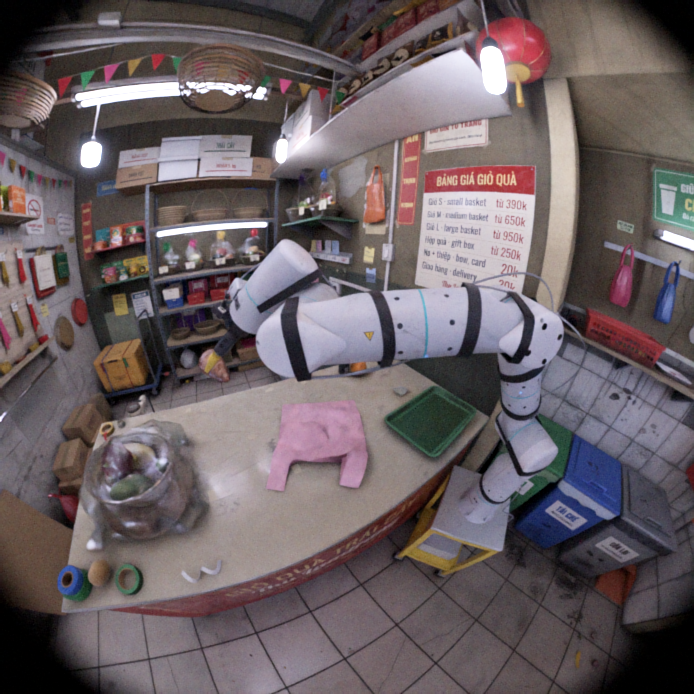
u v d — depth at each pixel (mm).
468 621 373
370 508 472
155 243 1591
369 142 1020
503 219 667
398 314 278
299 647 304
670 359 337
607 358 688
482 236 767
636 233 422
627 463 495
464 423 750
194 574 220
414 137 864
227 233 2065
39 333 549
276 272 361
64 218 711
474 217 770
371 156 1161
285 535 380
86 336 1229
